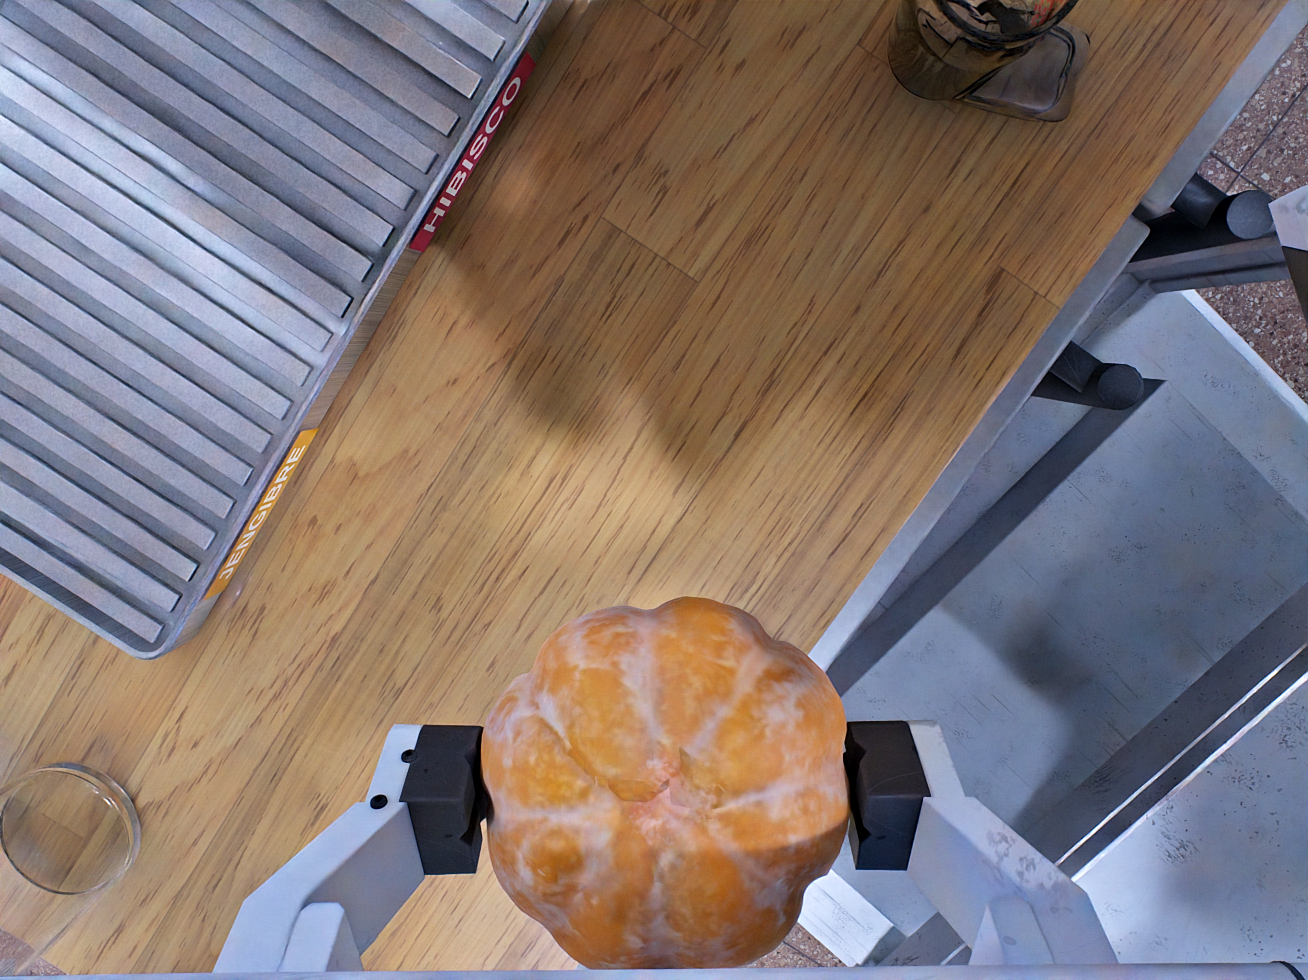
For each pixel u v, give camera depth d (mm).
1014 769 1019
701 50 300
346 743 348
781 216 307
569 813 126
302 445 317
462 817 131
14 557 325
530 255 314
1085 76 295
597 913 125
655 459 323
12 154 312
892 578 372
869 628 1096
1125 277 1032
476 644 338
